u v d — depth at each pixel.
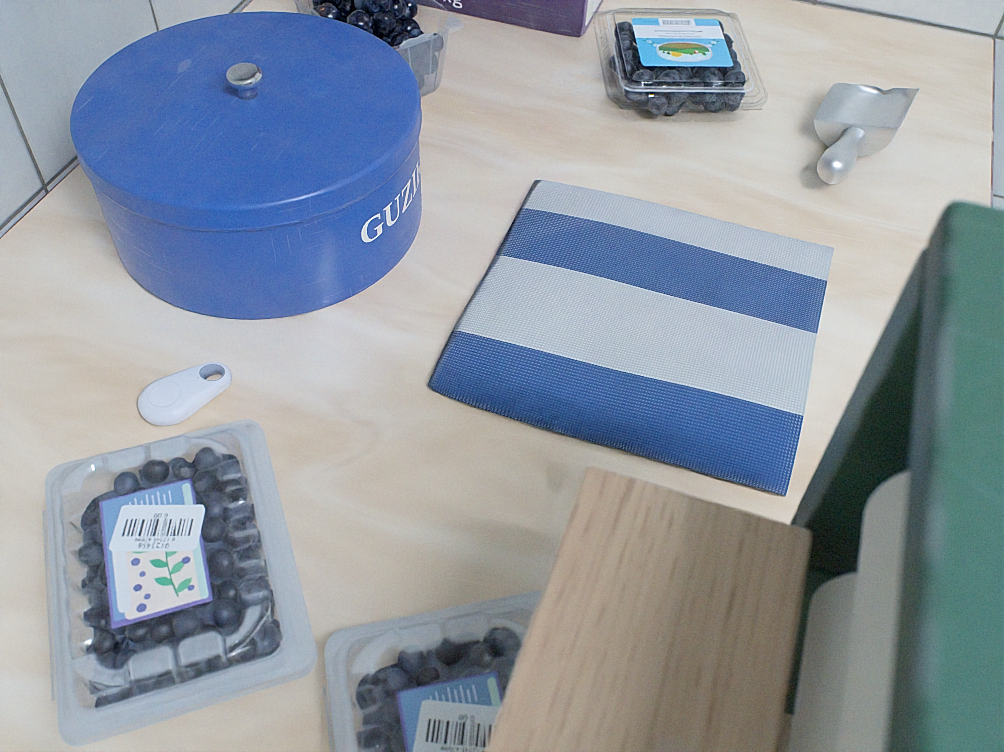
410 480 0.492
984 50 0.788
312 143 0.530
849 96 0.728
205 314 0.560
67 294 0.571
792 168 0.675
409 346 0.553
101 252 0.596
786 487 0.486
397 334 0.559
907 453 0.278
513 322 0.551
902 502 0.250
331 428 0.512
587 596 0.289
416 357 0.547
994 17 0.791
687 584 0.293
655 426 0.505
